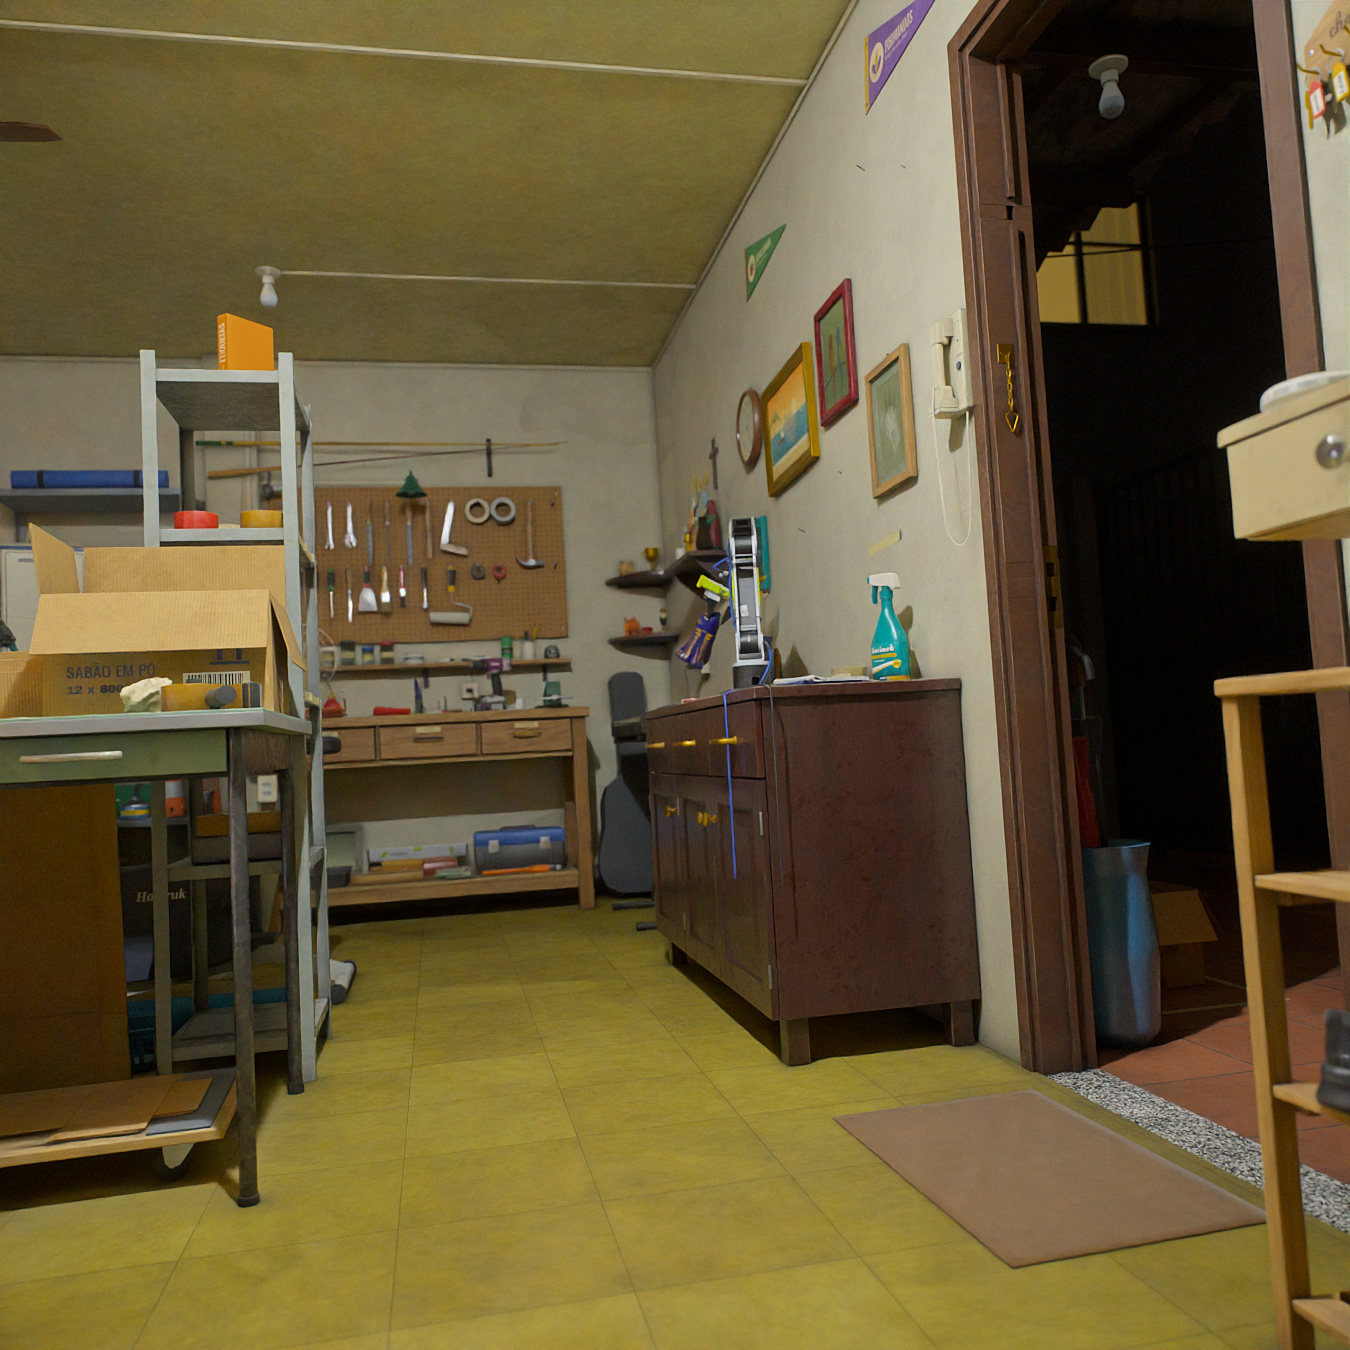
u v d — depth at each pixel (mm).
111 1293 1498
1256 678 1184
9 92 3132
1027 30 2262
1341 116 1414
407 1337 1342
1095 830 2391
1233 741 1230
